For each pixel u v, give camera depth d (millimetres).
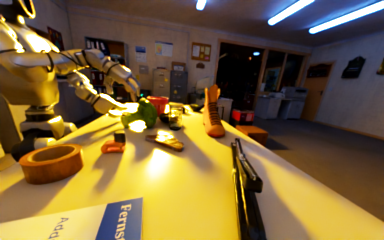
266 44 4407
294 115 4788
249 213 223
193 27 3799
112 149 417
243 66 8984
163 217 228
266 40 4356
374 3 2333
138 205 233
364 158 2183
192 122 827
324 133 3444
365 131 3552
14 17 476
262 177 353
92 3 3033
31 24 2311
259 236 195
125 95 3961
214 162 406
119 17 3392
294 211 259
